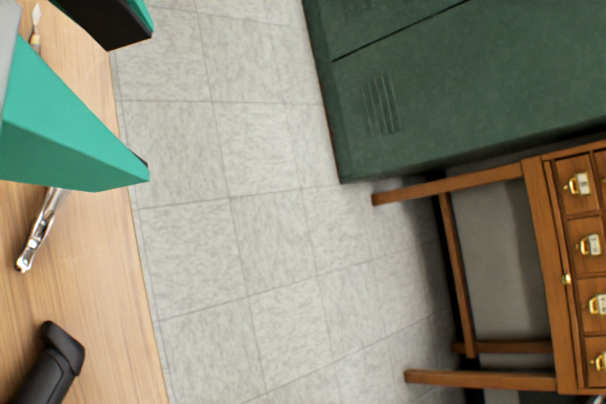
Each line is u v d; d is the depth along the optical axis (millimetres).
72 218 474
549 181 1487
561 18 1243
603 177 1360
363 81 1758
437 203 2288
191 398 1360
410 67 1614
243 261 1562
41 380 395
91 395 453
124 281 498
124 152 97
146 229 1368
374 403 1836
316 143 1868
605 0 1147
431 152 1592
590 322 1415
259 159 1675
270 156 1709
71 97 78
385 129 1709
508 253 2059
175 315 1378
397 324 1999
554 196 1479
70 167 87
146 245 1359
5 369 406
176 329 1372
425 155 1609
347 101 1819
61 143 73
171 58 1514
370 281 1933
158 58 1483
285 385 1581
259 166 1670
